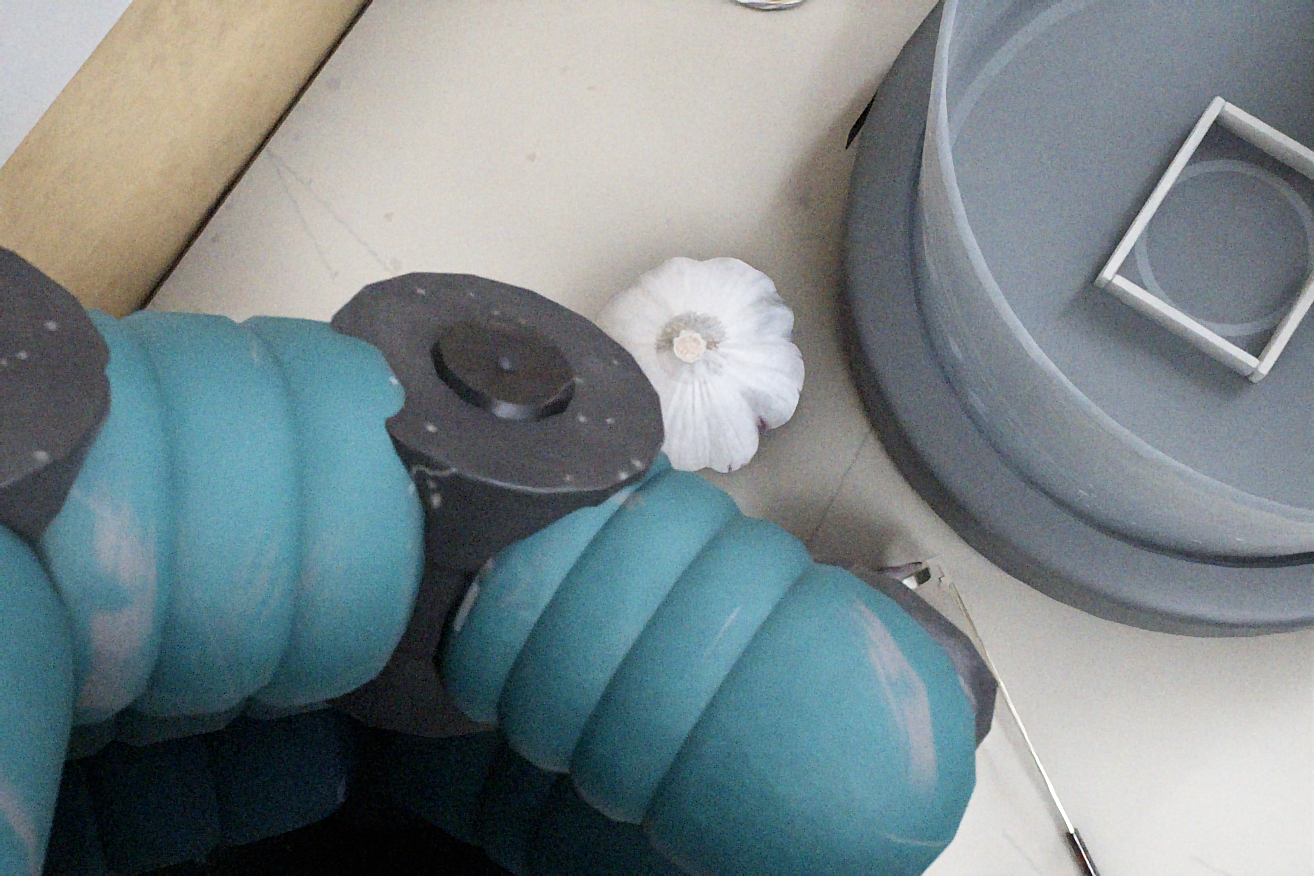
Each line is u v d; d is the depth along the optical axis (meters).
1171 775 0.425
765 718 0.052
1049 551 0.399
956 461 0.404
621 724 0.053
